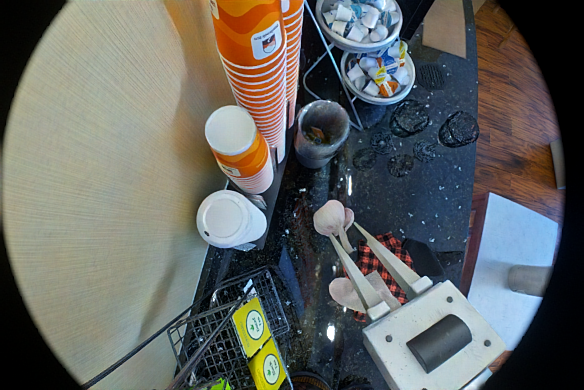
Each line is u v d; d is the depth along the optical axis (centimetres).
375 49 51.9
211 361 59.1
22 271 12.9
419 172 67.7
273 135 45.6
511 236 68.5
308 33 76.4
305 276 63.0
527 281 58.0
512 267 66.4
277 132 45.6
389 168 68.0
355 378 58.1
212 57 33.7
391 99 60.6
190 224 41.7
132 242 25.9
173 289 40.7
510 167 159.1
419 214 65.6
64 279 17.1
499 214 69.8
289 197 66.7
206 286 54.4
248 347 31.7
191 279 49.1
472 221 152.5
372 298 24.6
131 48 18.6
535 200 154.5
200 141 37.4
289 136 66.3
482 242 68.3
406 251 60.2
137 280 28.5
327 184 67.3
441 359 17.9
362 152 68.9
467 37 76.6
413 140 69.5
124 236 24.3
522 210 69.9
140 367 33.2
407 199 66.4
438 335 18.9
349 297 60.9
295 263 63.6
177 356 31.1
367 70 61.9
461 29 77.1
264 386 30.9
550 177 157.5
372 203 66.3
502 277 66.3
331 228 32.2
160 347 39.8
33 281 13.9
